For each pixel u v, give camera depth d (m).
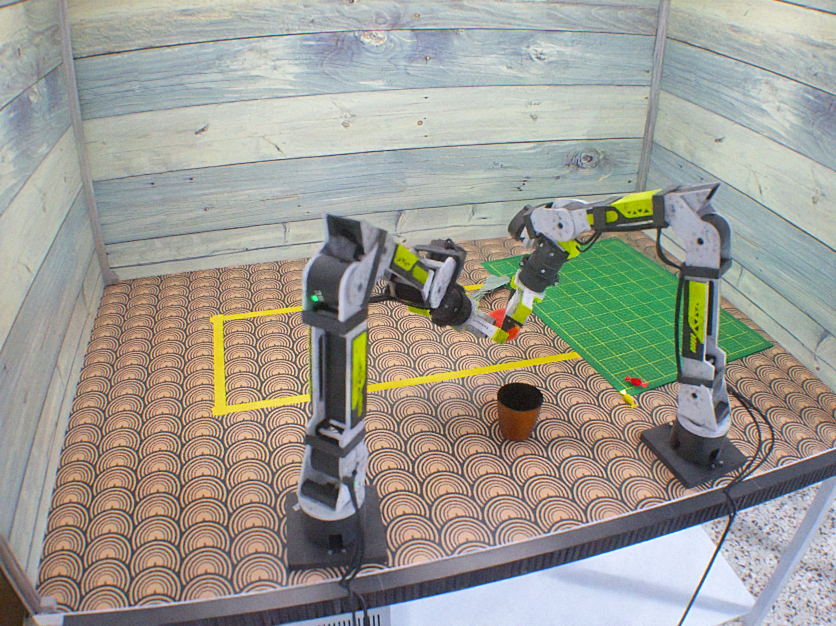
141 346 1.349
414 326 1.437
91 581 0.837
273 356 1.330
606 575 1.612
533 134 1.704
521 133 1.693
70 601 0.802
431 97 1.581
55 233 1.186
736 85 1.405
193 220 1.577
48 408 1.031
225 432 1.129
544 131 1.707
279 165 1.568
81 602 0.804
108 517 0.944
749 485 1.028
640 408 1.204
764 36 1.277
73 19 1.250
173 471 1.040
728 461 1.054
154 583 0.847
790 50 1.212
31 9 1.036
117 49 1.317
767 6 1.244
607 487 1.031
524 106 1.656
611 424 1.165
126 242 1.554
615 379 1.277
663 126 1.722
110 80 1.347
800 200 1.273
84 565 0.860
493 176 1.737
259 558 0.900
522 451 1.105
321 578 0.875
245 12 1.359
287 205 1.626
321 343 0.846
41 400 1.001
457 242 1.805
